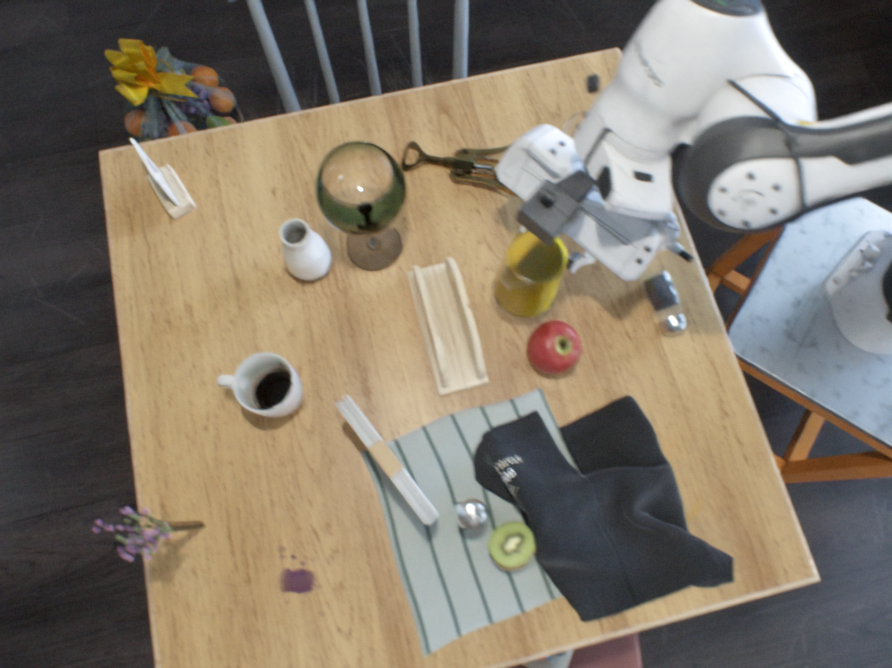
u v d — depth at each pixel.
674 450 0.809
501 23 1.876
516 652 0.742
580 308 0.859
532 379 0.831
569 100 0.948
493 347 0.842
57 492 1.495
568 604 0.757
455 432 0.810
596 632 0.749
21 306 1.618
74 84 1.798
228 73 1.815
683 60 0.514
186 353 0.834
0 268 1.645
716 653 1.420
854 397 1.022
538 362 0.788
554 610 0.755
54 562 1.453
